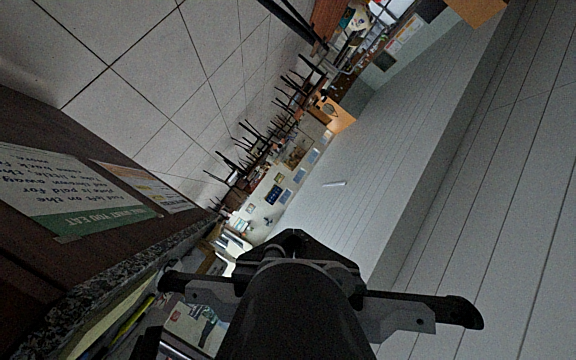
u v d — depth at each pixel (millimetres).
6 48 478
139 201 402
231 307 72
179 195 651
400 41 4911
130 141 1050
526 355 808
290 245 148
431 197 1710
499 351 874
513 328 881
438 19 4118
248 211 6829
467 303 70
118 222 287
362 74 6421
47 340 138
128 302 225
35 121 431
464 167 1645
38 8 482
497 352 877
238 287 86
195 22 922
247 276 87
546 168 1151
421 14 4281
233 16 1130
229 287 83
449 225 1440
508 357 843
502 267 1043
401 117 3414
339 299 53
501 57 2129
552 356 756
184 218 485
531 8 2216
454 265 1246
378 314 65
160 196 516
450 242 1357
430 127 2064
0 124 324
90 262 196
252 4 1213
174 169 1754
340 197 3502
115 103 829
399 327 68
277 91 3355
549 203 1042
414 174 1806
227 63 1396
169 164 1609
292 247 150
